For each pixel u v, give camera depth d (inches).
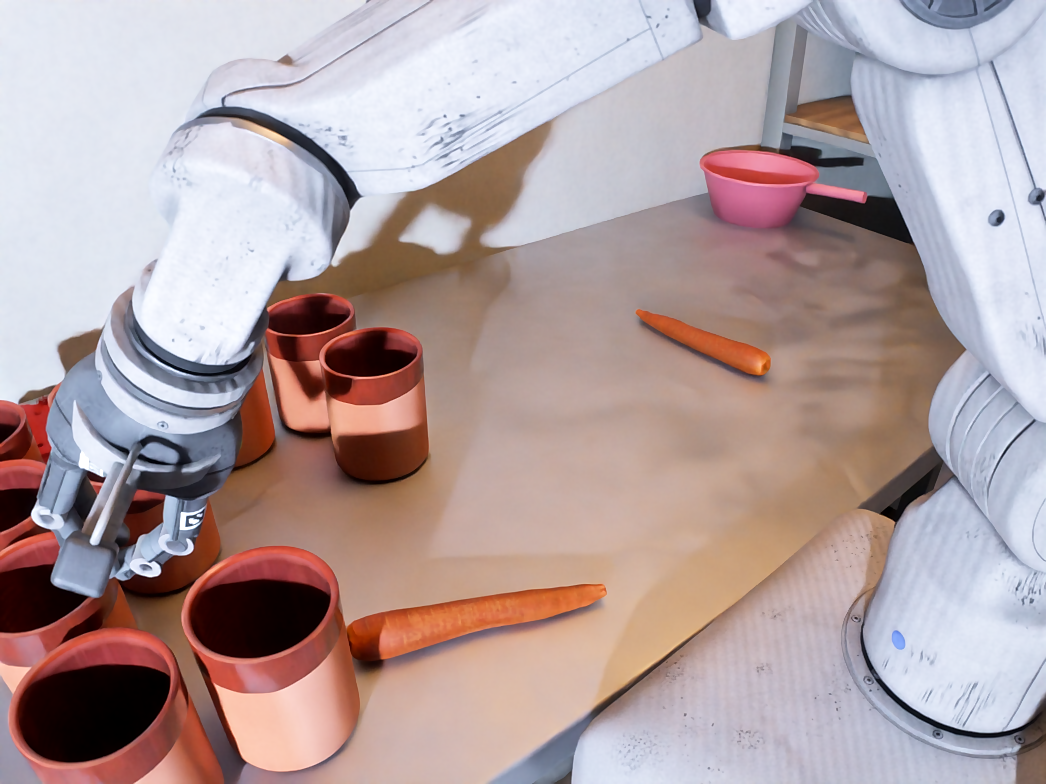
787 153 51.23
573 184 42.74
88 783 12.19
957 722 13.97
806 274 38.94
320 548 22.28
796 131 48.96
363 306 35.62
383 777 16.22
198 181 8.67
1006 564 12.66
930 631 13.67
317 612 17.26
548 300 36.16
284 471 25.30
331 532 22.86
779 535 22.75
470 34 7.94
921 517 14.74
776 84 48.84
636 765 14.40
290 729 15.30
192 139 8.56
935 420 13.84
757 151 47.72
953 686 13.68
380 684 18.32
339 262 35.61
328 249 9.42
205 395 10.76
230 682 14.36
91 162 27.07
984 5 7.66
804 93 52.76
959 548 13.61
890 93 9.16
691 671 16.09
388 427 23.68
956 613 13.13
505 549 22.33
